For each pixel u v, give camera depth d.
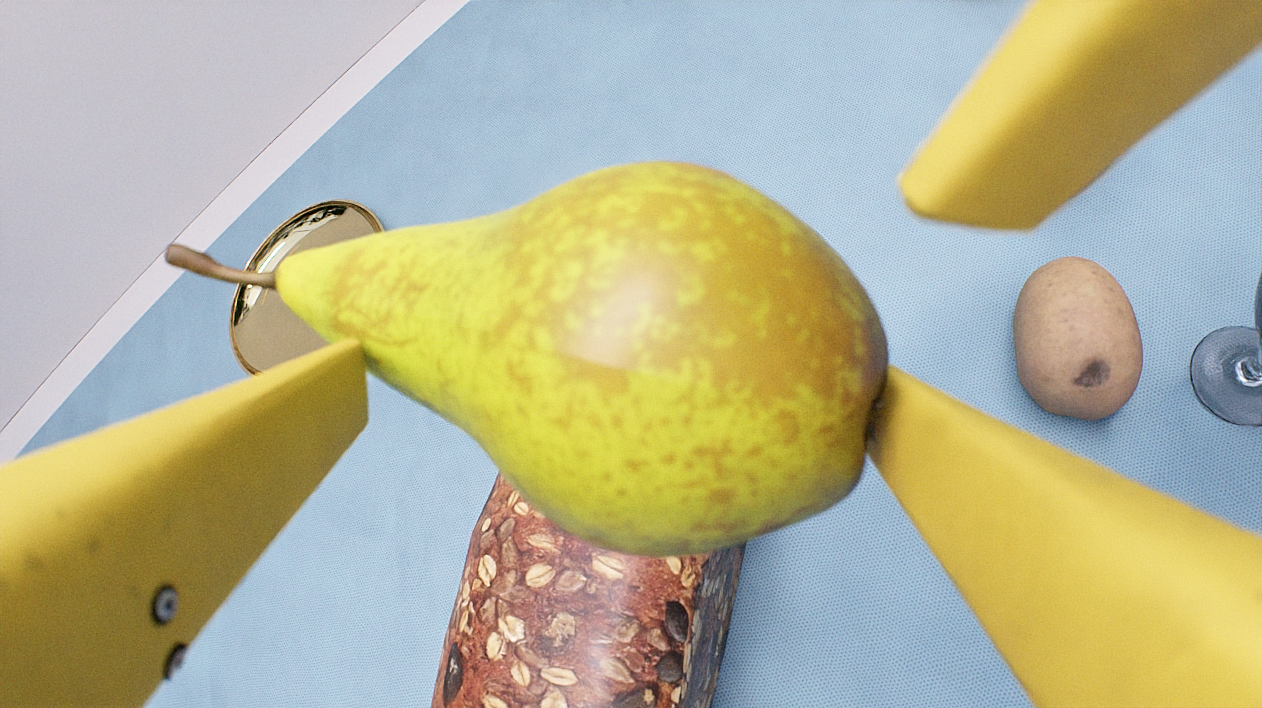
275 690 0.482
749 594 0.405
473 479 0.490
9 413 0.705
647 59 0.578
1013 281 0.418
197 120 0.646
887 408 0.098
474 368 0.087
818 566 0.398
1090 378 0.344
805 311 0.078
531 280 0.081
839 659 0.377
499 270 0.085
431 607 0.466
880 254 0.452
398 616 0.472
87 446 0.055
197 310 0.655
